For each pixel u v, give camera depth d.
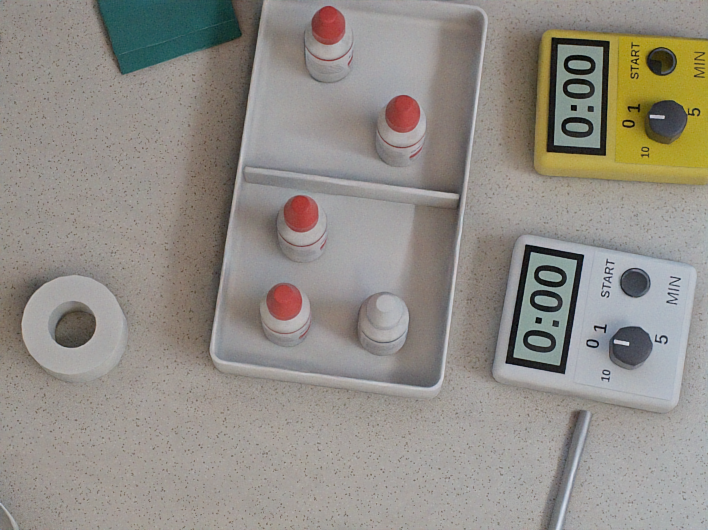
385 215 0.991
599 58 0.989
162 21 1.015
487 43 1.019
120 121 1.007
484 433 0.969
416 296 0.981
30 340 0.952
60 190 0.997
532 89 1.013
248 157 0.996
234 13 1.018
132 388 0.972
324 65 0.980
